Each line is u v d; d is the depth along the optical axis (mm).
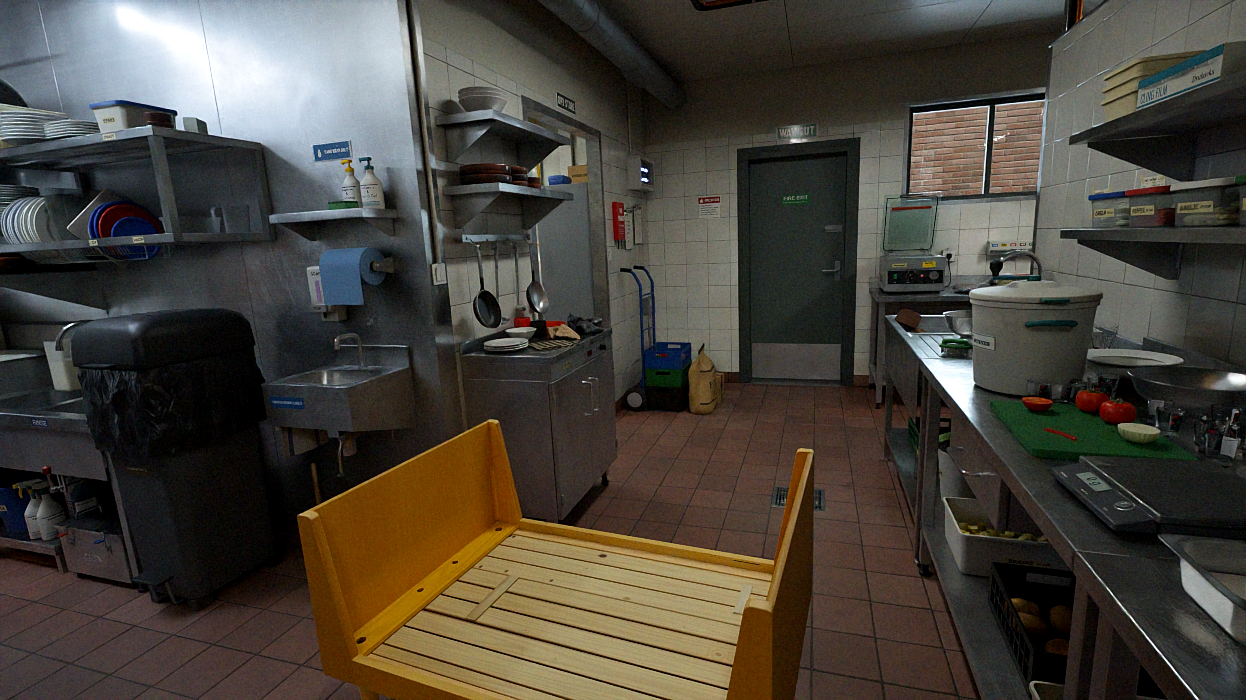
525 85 3072
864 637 1945
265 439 2797
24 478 2845
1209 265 1652
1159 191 1477
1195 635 681
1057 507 999
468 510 1941
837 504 2898
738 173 5000
